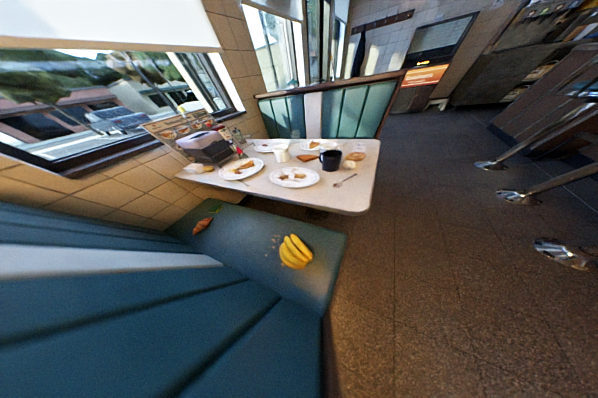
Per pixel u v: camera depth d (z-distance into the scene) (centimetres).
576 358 51.1
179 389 13.1
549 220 88.8
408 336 61.4
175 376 13.5
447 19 192.0
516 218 92.9
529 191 96.8
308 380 18.2
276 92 99.5
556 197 99.8
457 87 256.6
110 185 60.2
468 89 222.7
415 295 71.4
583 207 91.6
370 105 86.7
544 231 84.4
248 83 104.6
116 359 13.1
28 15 36.8
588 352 51.7
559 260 72.2
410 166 153.7
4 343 11.8
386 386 52.8
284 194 49.4
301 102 100.1
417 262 82.4
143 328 17.1
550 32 187.5
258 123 127.3
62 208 51.6
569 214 89.6
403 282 76.2
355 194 43.8
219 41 79.1
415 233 95.8
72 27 42.1
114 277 24.5
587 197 96.2
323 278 49.2
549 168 121.0
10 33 35.7
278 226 69.8
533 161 130.3
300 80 175.7
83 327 15.1
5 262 19.4
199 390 13.0
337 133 111.4
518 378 49.9
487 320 61.3
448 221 98.7
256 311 30.4
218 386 13.9
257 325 26.0
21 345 11.9
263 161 73.1
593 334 54.4
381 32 235.1
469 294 68.5
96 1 44.0
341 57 267.7
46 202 48.5
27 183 44.6
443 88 267.9
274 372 17.6
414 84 246.4
